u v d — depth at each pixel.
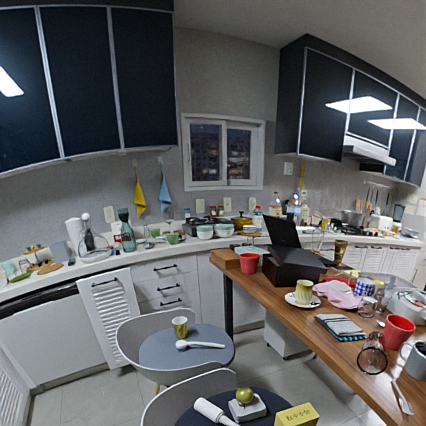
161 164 1.385
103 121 0.862
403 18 0.530
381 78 1.128
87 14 0.442
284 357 1.887
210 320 1.894
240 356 1.928
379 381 0.676
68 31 0.466
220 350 1.150
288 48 0.963
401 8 0.472
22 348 1.243
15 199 1.063
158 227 1.658
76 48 0.539
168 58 0.743
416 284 2.917
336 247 1.402
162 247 1.379
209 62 0.975
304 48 0.887
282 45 0.965
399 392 0.630
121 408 1.518
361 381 0.673
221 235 1.513
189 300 1.696
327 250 1.871
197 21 0.713
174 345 1.173
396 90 1.224
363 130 1.438
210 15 0.670
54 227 1.323
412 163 1.812
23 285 1.059
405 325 0.781
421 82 1.084
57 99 0.675
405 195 2.299
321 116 1.274
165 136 1.064
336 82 1.100
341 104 1.236
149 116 0.945
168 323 1.292
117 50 0.623
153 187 1.478
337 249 1.405
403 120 1.445
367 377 0.687
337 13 0.602
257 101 1.282
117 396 1.591
